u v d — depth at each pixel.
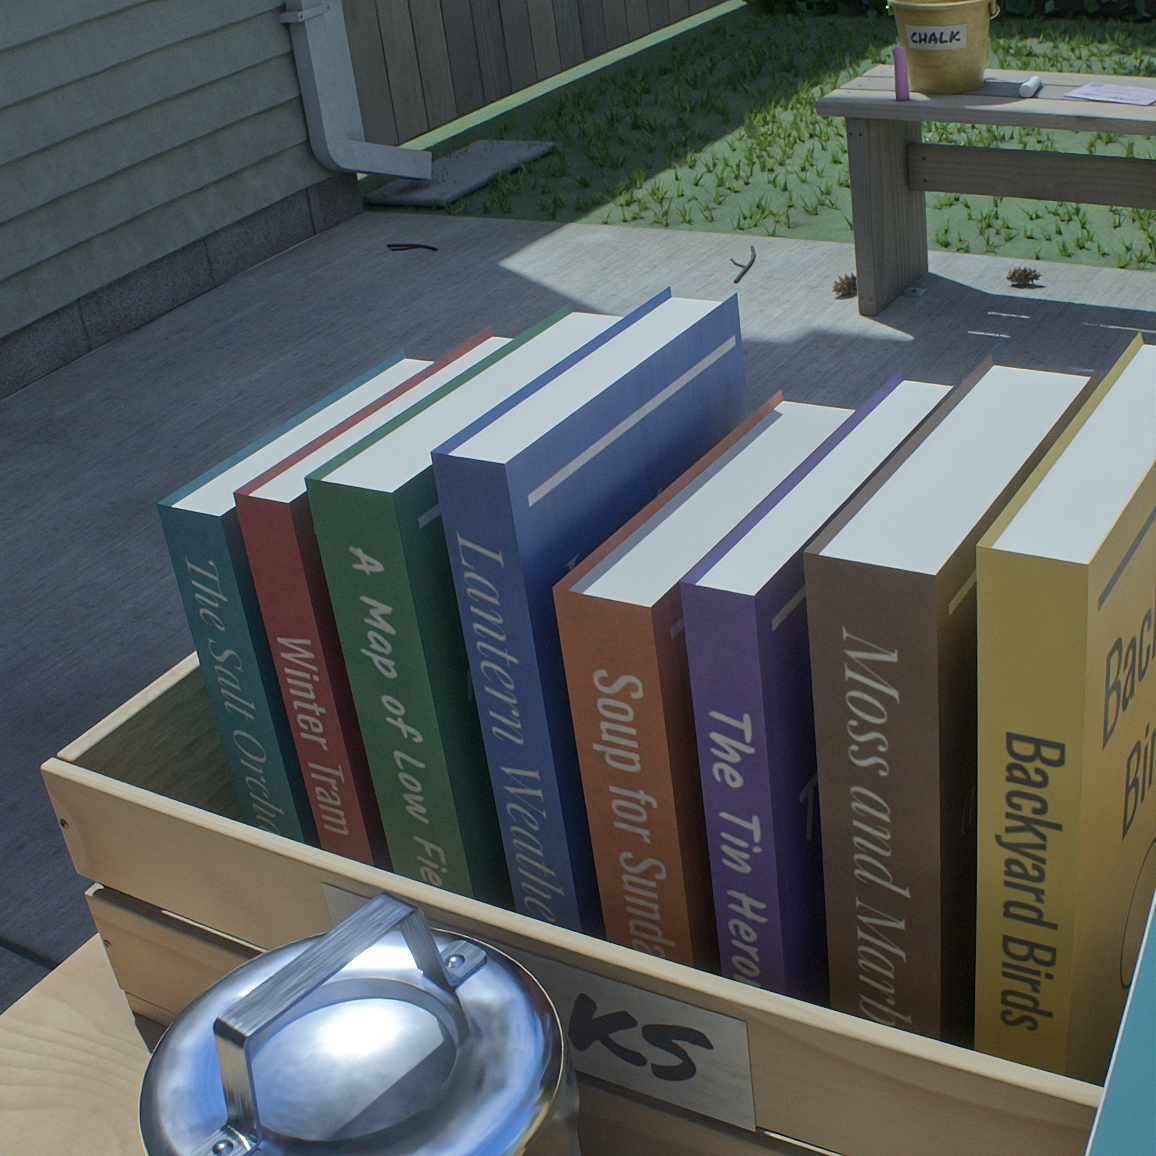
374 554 0.512
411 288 3.721
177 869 0.579
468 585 0.505
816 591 0.437
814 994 0.530
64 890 1.953
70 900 1.934
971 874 0.487
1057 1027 0.460
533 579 0.496
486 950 0.461
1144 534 0.430
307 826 0.618
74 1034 0.648
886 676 0.438
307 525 0.536
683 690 0.491
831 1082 0.450
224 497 0.572
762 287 3.452
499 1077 0.417
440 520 0.517
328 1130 0.414
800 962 0.514
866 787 0.460
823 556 0.431
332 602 0.533
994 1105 0.421
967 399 0.510
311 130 4.057
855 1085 0.445
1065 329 3.078
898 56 2.955
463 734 0.547
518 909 0.569
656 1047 0.482
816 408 0.576
